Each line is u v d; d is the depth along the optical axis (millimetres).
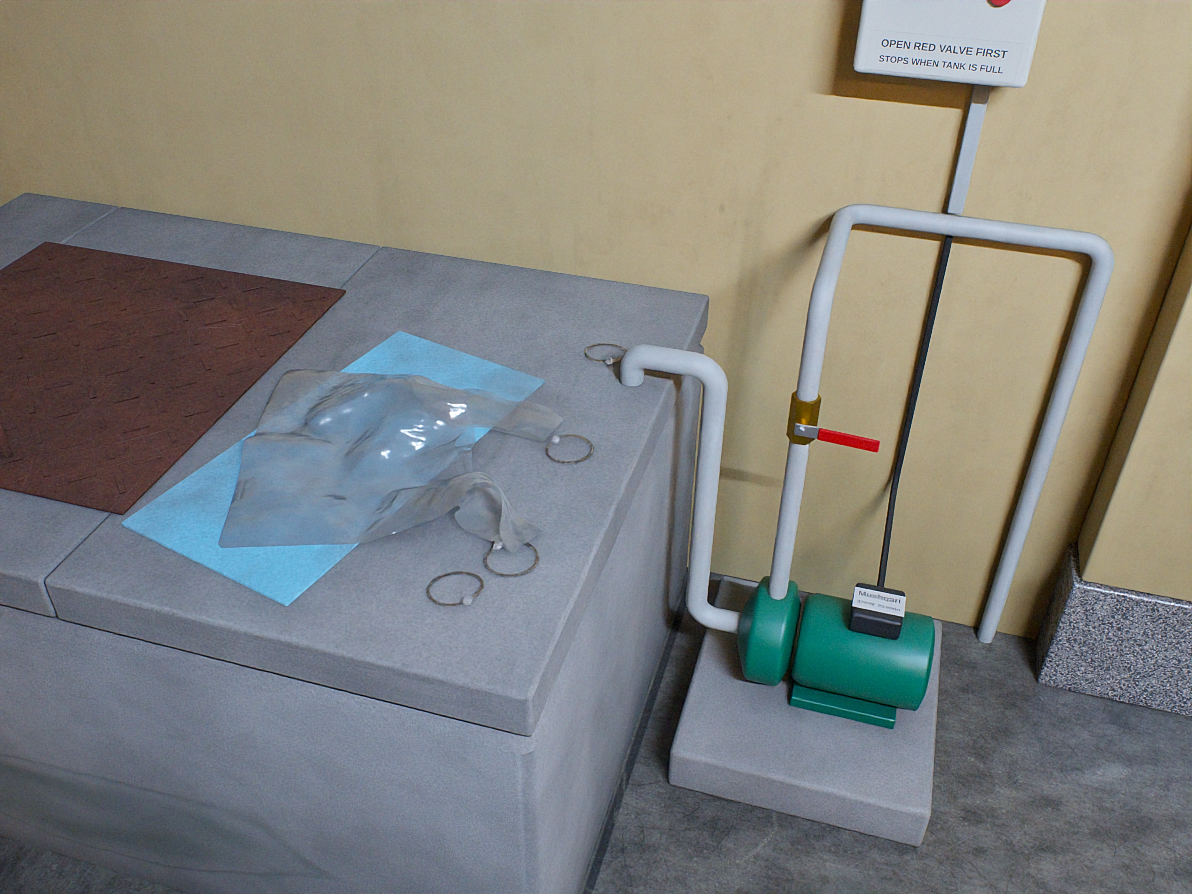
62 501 1216
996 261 1478
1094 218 1409
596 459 1293
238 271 1659
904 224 1451
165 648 1147
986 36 1253
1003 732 1675
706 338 1677
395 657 1041
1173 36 1266
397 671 1036
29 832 1474
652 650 1703
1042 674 1738
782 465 1773
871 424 1681
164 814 1334
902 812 1476
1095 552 1591
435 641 1058
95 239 1740
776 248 1559
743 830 1533
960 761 1631
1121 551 1577
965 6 1241
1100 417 1565
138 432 1316
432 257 1703
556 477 1265
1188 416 1430
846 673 1530
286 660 1077
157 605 1094
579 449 1309
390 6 1517
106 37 1676
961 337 1556
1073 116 1346
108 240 1738
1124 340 1490
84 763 1318
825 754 1542
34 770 1366
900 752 1546
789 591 1572
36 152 1843
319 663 1064
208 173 1767
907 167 1440
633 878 1472
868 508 1773
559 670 1097
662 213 1578
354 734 1117
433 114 1592
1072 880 1477
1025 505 1647
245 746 1190
